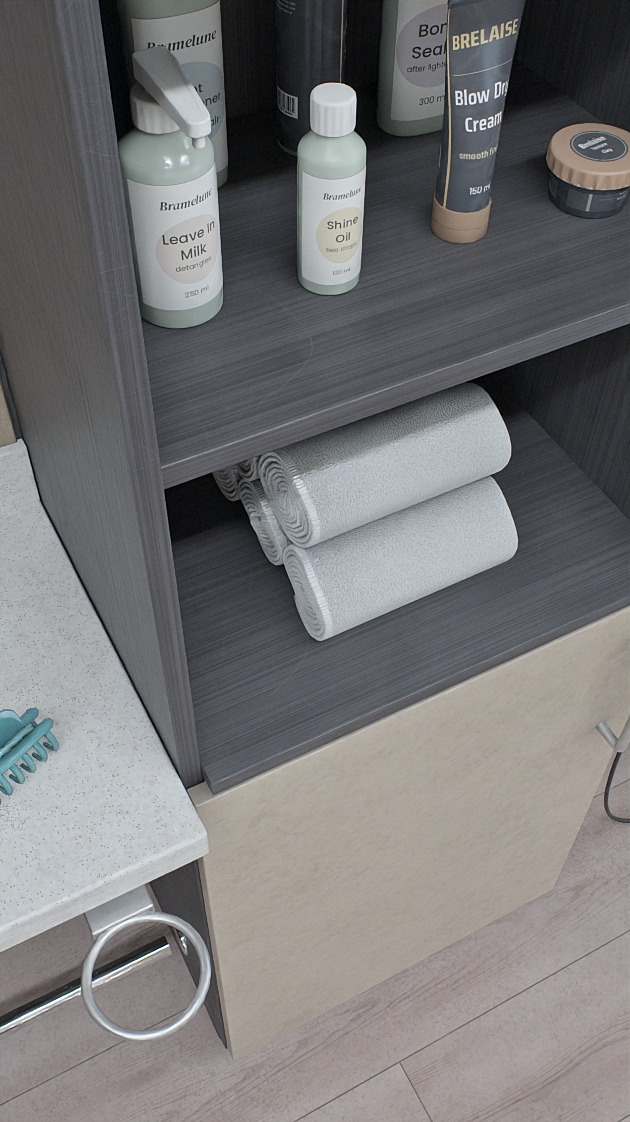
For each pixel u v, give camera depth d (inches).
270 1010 51.74
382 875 46.17
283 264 29.38
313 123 25.47
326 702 35.42
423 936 55.23
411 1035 59.12
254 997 49.31
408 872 47.47
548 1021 59.69
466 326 27.81
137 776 33.62
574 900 64.07
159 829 32.51
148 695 33.72
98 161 18.13
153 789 33.35
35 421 34.54
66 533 37.77
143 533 25.09
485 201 29.40
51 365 27.85
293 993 51.61
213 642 36.88
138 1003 59.99
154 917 32.89
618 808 67.89
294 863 40.76
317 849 40.87
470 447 35.58
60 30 16.36
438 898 52.05
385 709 35.51
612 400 39.06
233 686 35.77
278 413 25.64
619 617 39.24
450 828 46.13
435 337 27.51
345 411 26.09
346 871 43.86
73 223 19.93
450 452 35.33
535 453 42.87
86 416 25.92
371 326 27.75
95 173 18.25
